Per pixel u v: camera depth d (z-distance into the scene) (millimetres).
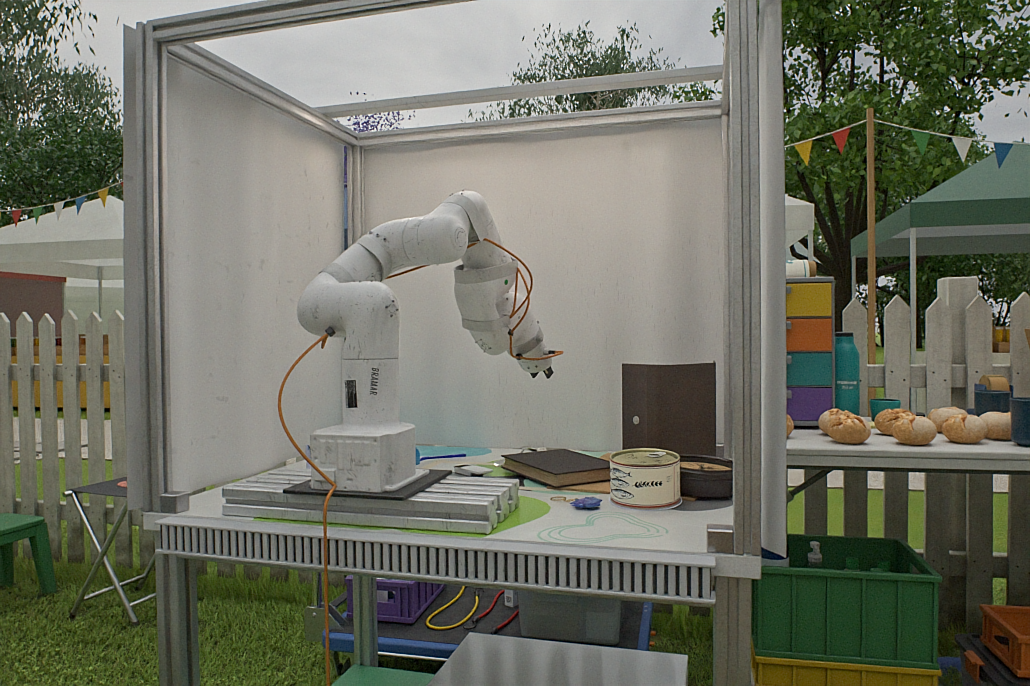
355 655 1593
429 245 1106
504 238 1547
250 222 1274
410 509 913
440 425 1599
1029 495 2062
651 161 1460
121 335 2773
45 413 2866
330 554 898
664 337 1456
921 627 1551
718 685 813
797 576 1610
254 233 1287
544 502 1053
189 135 1140
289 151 1427
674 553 814
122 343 2772
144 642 2227
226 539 940
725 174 1381
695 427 1271
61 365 2865
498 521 940
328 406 1534
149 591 2629
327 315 996
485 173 1552
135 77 1026
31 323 2888
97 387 2804
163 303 1018
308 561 907
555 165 1526
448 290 1583
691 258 1458
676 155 1451
